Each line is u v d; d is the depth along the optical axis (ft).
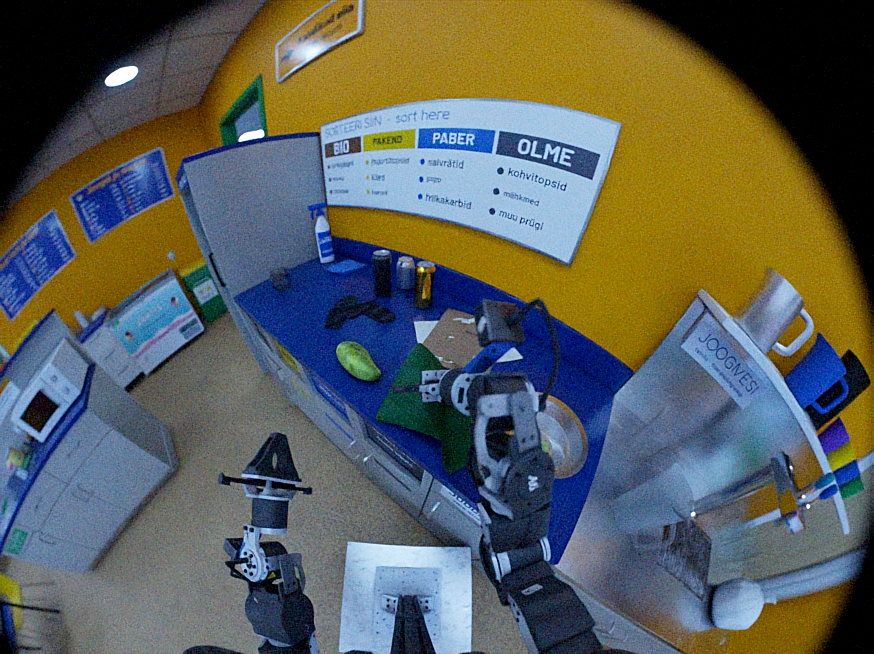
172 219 4.138
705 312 0.952
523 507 0.705
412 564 2.398
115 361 4.219
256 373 5.835
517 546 0.829
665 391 1.603
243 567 0.792
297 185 2.318
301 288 2.789
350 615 2.022
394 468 2.426
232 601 2.858
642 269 1.240
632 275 1.337
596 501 1.484
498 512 0.824
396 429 1.669
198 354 6.273
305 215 2.787
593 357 2.025
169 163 2.574
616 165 0.815
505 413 0.665
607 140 0.691
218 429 4.787
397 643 0.828
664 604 0.959
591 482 1.503
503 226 1.797
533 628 0.521
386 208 2.395
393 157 1.782
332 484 4.368
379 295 2.594
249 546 0.824
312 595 3.208
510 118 0.953
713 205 0.475
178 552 3.086
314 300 2.595
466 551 2.502
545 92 0.636
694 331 1.119
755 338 0.531
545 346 2.341
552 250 1.669
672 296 1.168
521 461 0.674
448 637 1.943
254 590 0.810
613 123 0.555
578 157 0.936
